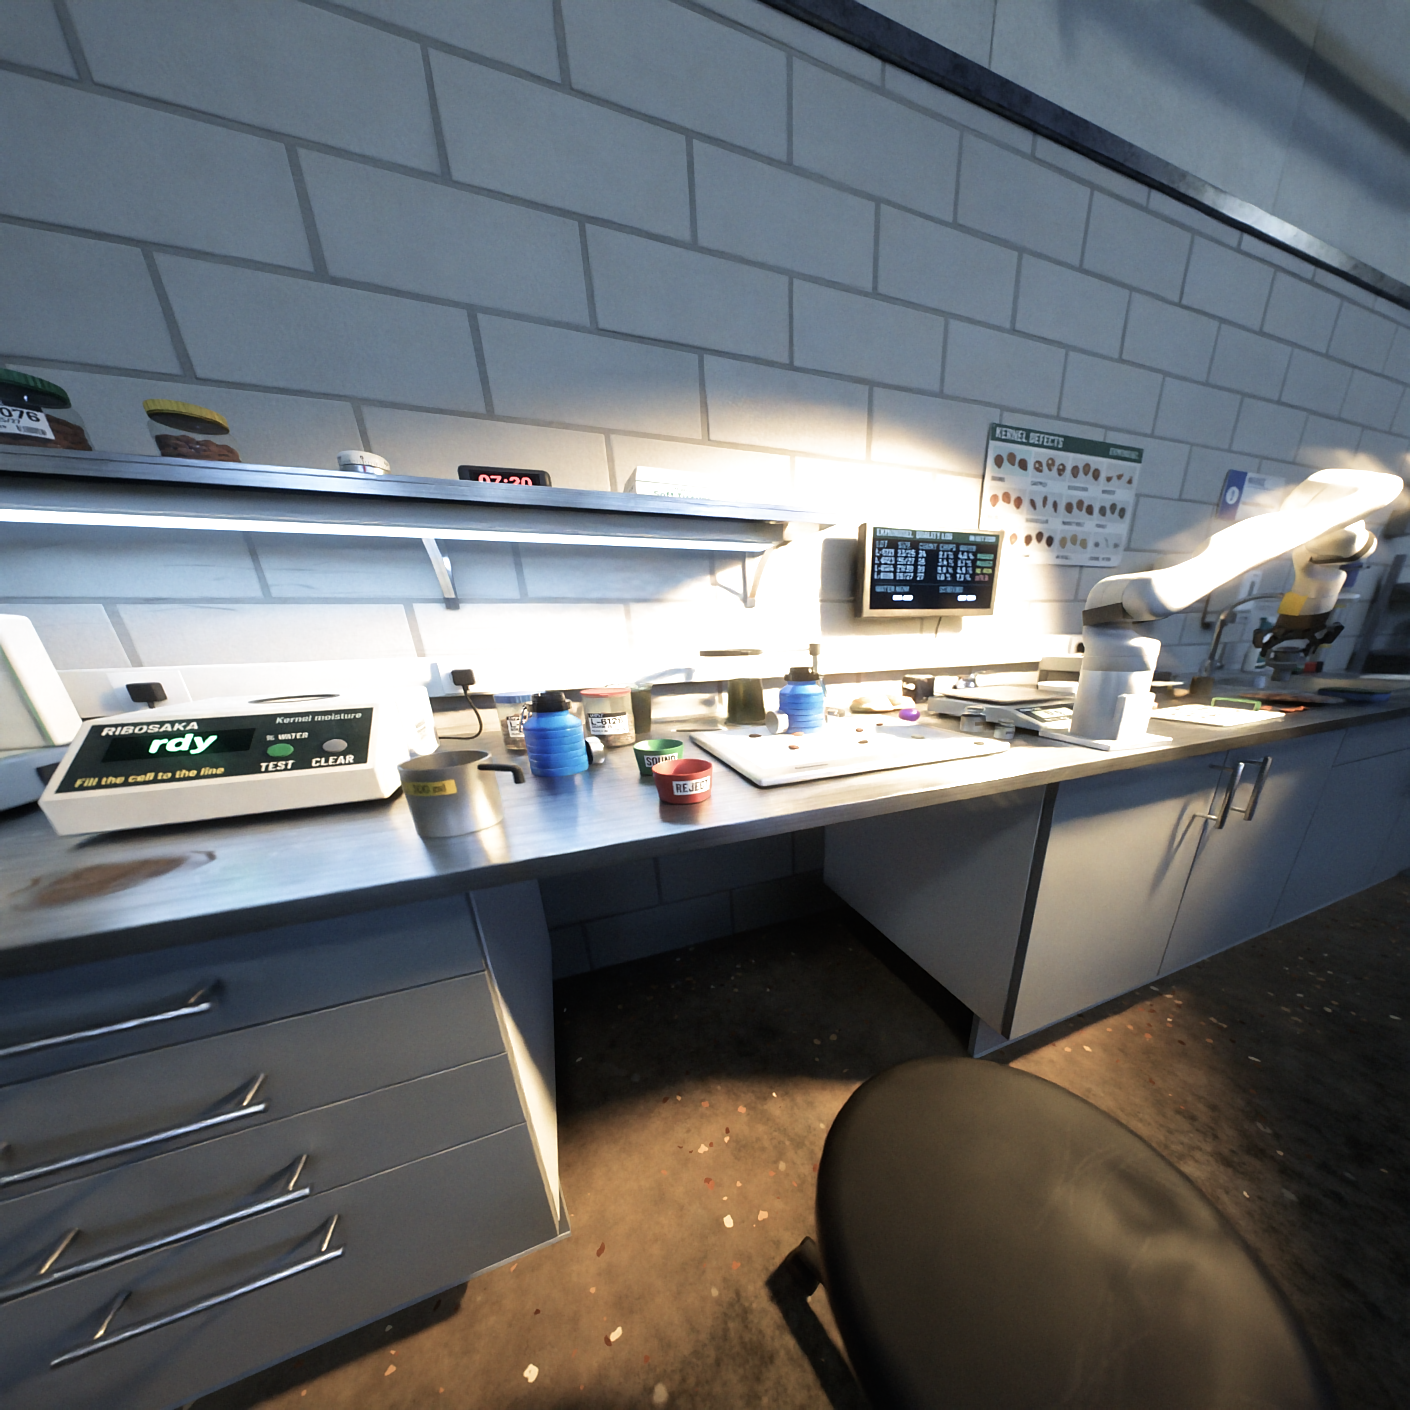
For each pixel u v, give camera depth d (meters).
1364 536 0.896
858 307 1.046
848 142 0.949
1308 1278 0.656
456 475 0.879
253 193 0.699
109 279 0.674
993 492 1.303
